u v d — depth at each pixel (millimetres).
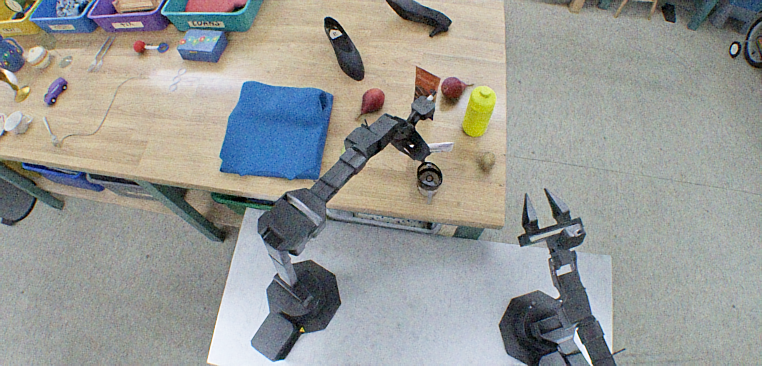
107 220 2021
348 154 845
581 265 1128
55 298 1835
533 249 1154
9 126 1222
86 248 1954
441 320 1080
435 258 1153
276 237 747
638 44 2471
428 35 1357
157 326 1786
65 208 2057
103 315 1803
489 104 1043
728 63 2417
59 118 1271
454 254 1156
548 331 924
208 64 1335
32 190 1818
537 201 2014
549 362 971
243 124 1184
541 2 2630
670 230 1921
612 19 2570
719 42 2504
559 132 2181
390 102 1241
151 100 1280
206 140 1204
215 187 1138
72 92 1319
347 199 1112
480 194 1109
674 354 1659
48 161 1196
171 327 1785
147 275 1892
